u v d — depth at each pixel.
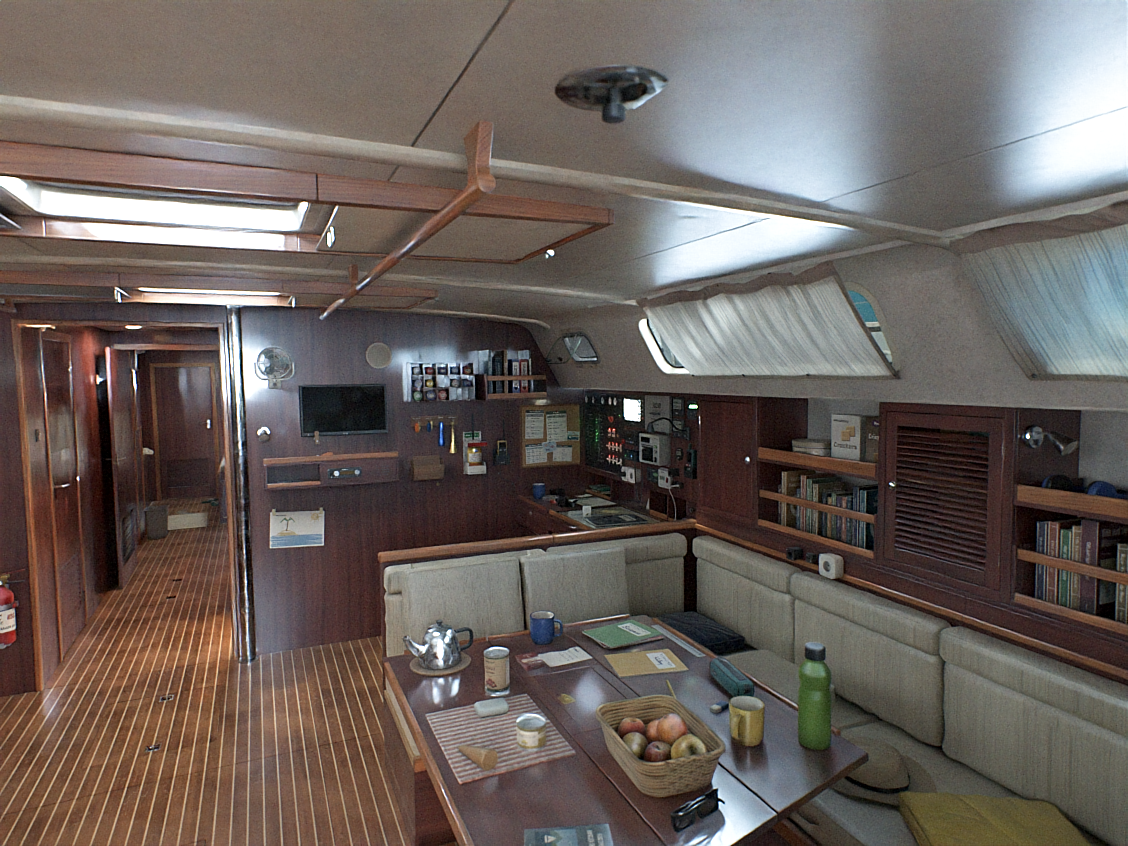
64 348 4.649
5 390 3.760
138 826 2.718
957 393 2.149
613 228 1.879
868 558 2.590
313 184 1.425
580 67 0.930
